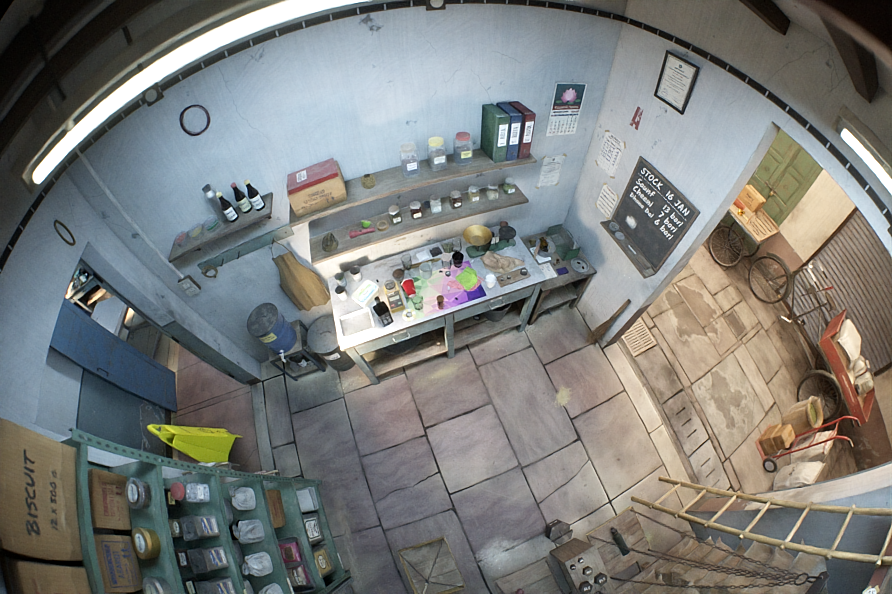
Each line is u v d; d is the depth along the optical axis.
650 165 1.559
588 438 2.394
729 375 2.610
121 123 0.678
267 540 1.225
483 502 2.159
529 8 1.061
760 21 0.494
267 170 1.337
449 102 1.438
